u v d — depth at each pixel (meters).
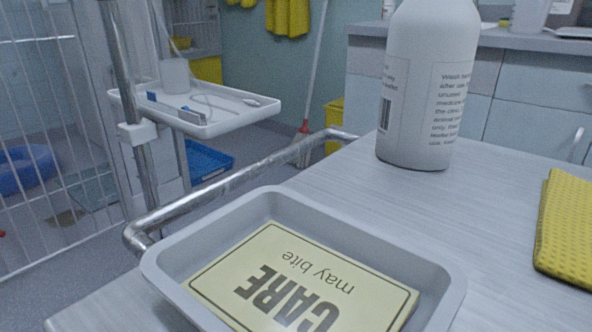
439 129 0.348
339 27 2.099
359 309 0.201
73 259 1.482
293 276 0.223
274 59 2.523
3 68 2.262
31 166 1.975
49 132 2.568
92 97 1.374
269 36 2.477
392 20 0.338
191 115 0.533
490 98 1.207
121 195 1.591
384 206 0.314
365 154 0.411
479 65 1.193
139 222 0.299
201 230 0.237
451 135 0.354
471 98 1.246
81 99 2.435
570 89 1.057
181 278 0.228
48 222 1.713
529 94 1.129
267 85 2.662
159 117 0.546
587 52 0.972
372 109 1.520
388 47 0.349
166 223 0.316
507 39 1.082
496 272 0.241
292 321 0.193
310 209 0.261
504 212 0.305
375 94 1.485
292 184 0.348
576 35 1.001
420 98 0.339
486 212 0.305
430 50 0.318
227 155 2.249
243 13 2.560
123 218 1.745
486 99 1.216
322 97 2.366
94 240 1.593
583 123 1.066
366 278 0.222
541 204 0.308
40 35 2.361
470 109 1.261
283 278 0.222
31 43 2.336
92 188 1.970
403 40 0.329
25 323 1.199
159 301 0.219
